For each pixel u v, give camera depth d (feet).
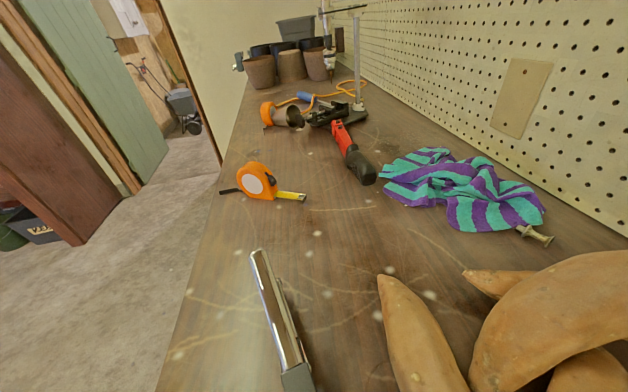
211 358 0.900
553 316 0.641
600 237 1.082
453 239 1.172
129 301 4.783
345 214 1.414
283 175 1.843
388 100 2.846
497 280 0.843
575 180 1.187
